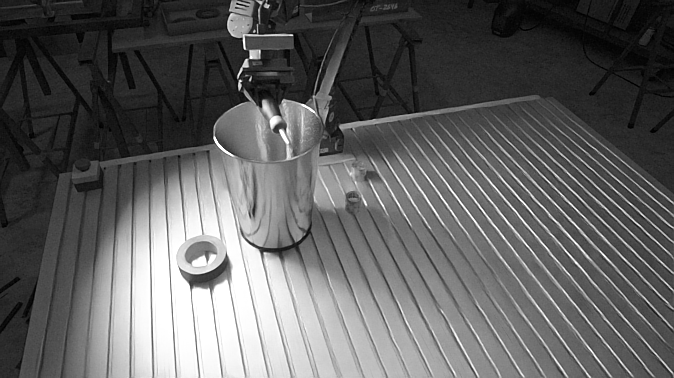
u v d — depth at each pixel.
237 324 0.967
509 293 1.030
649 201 1.275
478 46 3.817
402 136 1.480
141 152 2.618
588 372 0.891
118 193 1.260
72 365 0.875
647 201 1.274
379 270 1.084
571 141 1.493
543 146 1.460
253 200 0.970
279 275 1.051
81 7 1.887
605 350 0.927
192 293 1.022
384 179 1.316
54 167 2.031
